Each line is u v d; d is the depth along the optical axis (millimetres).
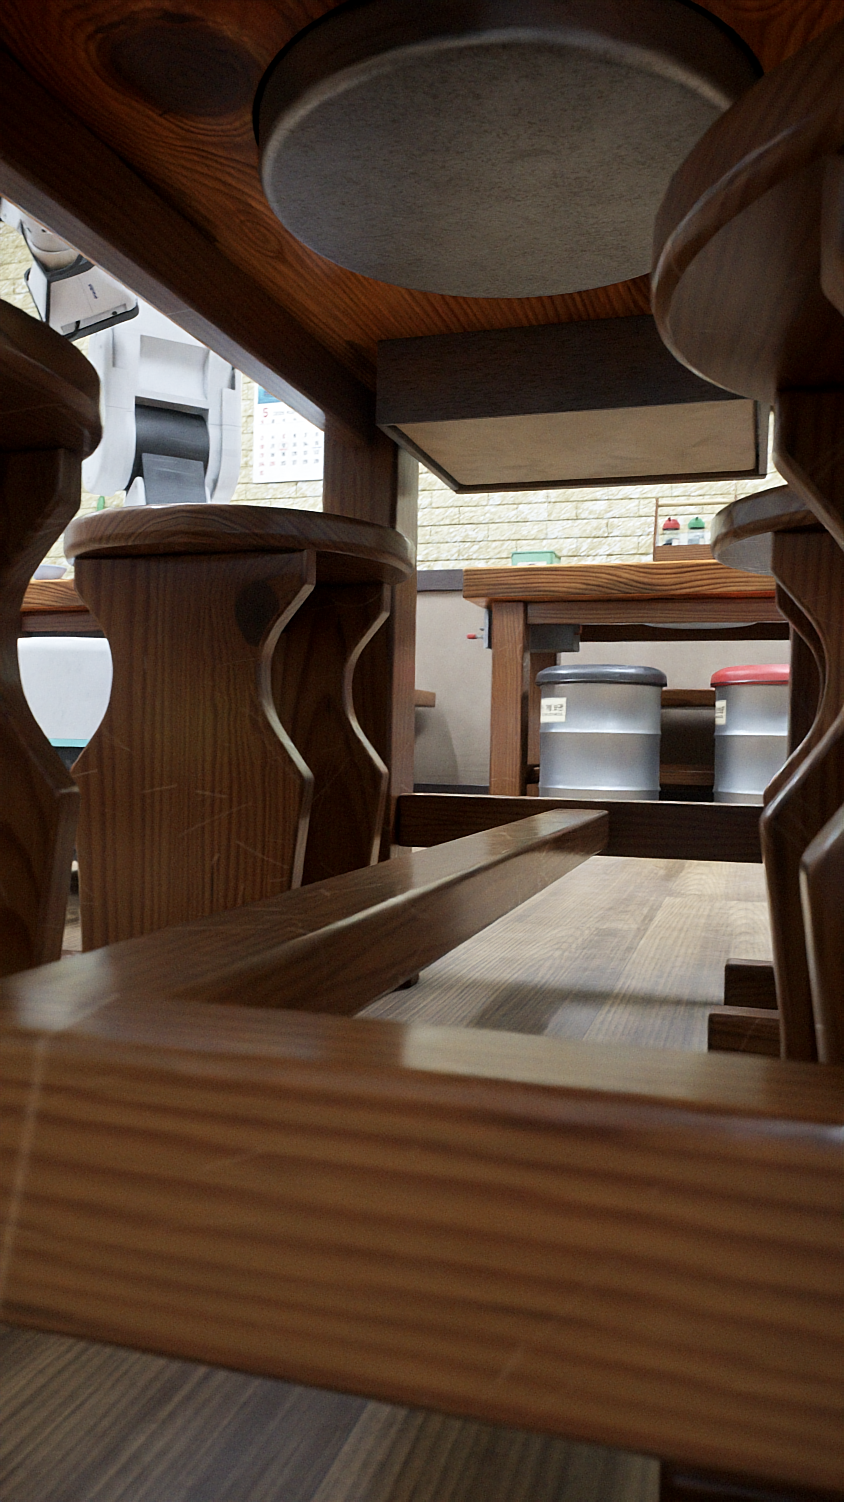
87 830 965
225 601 924
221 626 925
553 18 541
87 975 307
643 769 2672
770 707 2551
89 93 651
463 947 1308
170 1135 201
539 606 2928
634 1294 176
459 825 1194
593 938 1385
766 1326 170
